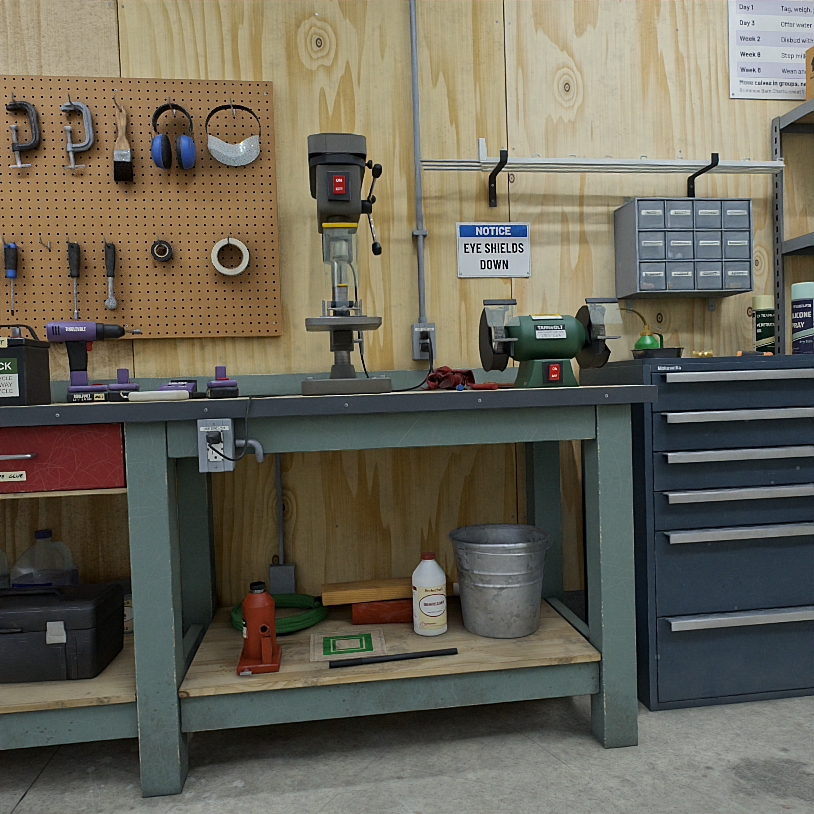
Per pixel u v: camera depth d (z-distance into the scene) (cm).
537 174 226.1
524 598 178.9
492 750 169.1
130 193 206.3
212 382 176.7
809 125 236.5
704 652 187.7
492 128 223.7
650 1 229.4
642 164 216.8
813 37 236.9
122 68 208.3
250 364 215.8
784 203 237.9
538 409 163.7
